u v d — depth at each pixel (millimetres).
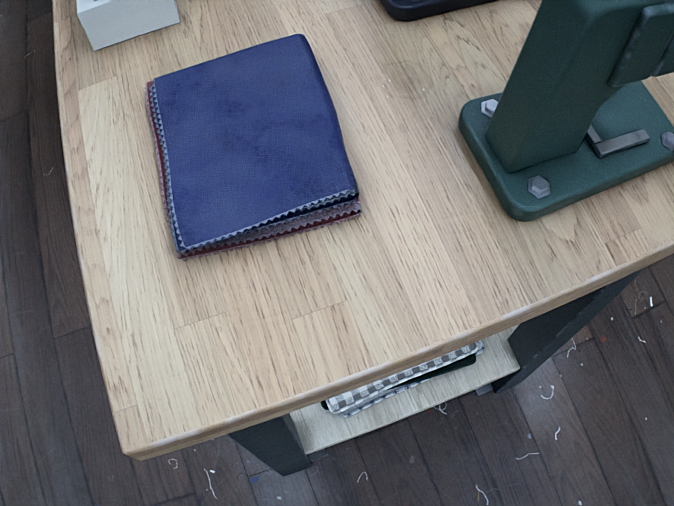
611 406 1306
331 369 448
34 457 1261
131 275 481
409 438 1291
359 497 1237
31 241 1504
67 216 1534
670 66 408
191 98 523
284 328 462
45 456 1263
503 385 1257
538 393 1327
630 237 492
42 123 1674
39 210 1544
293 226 487
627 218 500
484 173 514
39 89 1735
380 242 492
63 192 1567
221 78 531
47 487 1231
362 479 1254
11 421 1296
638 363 1348
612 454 1257
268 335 460
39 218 1533
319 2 612
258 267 483
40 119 1681
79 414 1310
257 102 515
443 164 523
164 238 495
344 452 1280
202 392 441
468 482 1246
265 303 471
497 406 1317
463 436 1290
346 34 590
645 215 501
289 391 441
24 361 1362
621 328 1388
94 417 1308
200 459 1272
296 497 1238
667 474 1227
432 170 520
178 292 475
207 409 435
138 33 594
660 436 1268
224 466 1266
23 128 1670
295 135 502
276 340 458
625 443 1267
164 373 447
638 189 513
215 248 488
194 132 507
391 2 583
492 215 501
